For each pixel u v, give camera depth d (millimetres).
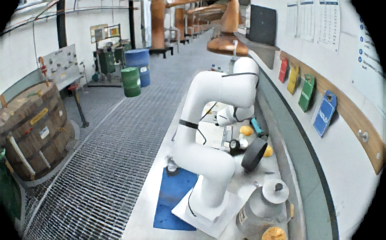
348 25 187
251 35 872
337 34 258
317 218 299
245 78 381
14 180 1110
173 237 455
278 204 339
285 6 612
